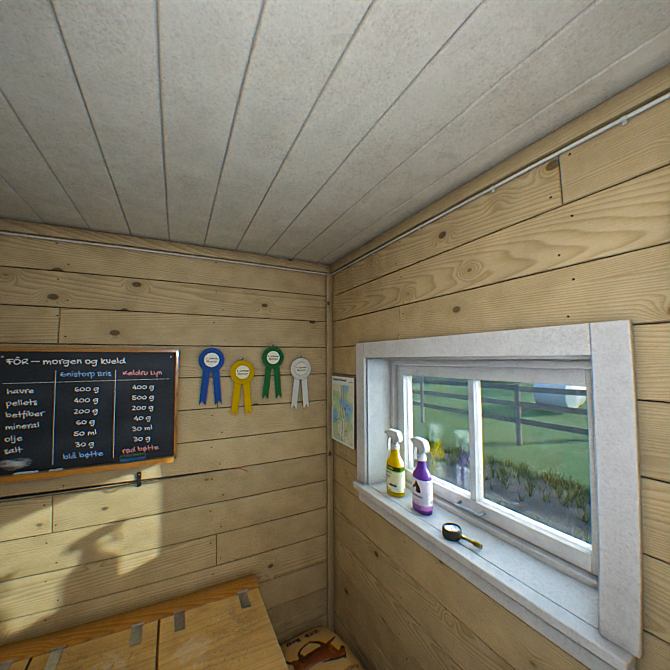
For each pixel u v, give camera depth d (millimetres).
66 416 1145
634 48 494
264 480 1498
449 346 957
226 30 472
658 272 540
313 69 545
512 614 757
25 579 1057
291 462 1569
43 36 464
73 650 1007
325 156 794
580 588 708
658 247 540
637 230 568
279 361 1557
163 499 1290
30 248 1132
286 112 645
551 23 458
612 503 577
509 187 806
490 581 769
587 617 624
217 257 1452
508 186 809
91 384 1190
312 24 466
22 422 1081
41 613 1069
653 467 537
